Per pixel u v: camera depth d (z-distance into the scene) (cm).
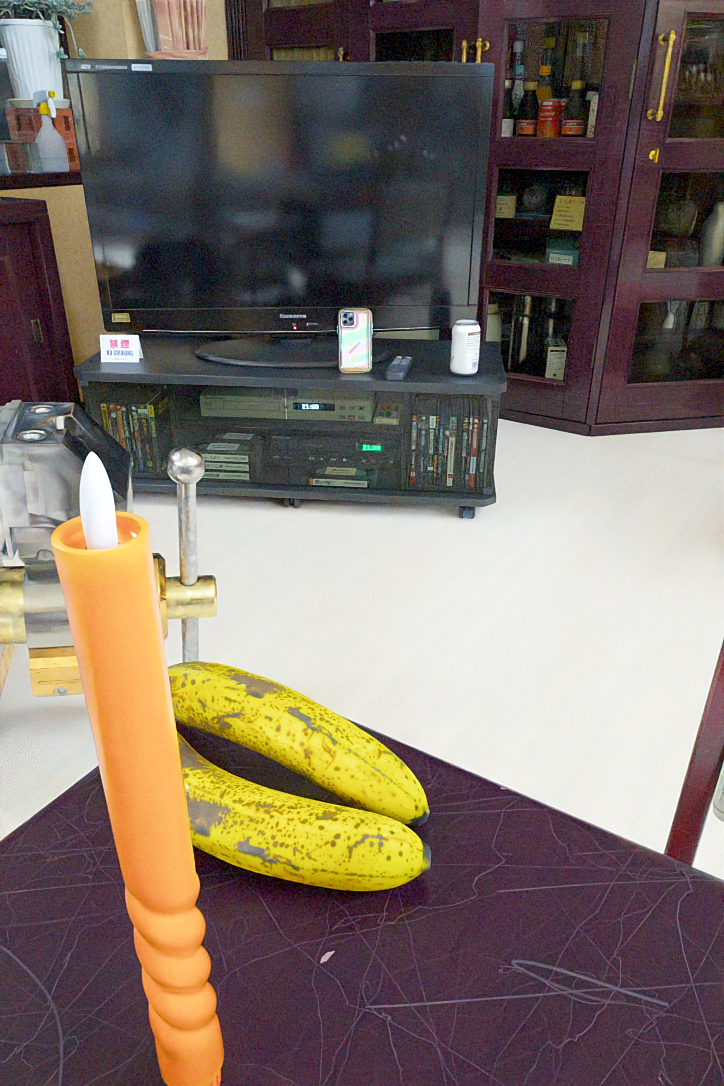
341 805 41.1
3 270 193.0
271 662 147.8
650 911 35.7
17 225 191.9
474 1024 31.2
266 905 35.9
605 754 126.6
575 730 131.6
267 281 193.7
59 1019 31.3
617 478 225.3
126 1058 30.0
